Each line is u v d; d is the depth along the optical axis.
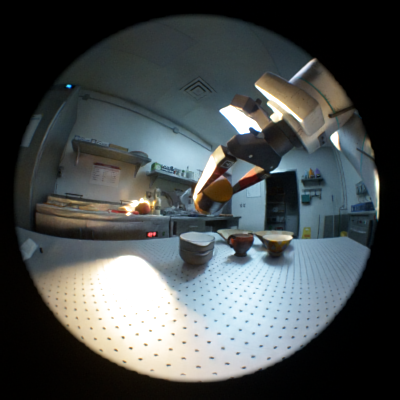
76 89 0.342
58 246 0.236
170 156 2.139
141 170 1.725
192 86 1.278
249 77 0.968
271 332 0.074
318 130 0.073
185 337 0.096
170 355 0.052
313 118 0.058
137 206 0.997
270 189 4.890
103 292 0.157
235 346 0.067
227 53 0.640
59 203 0.576
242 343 0.070
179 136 2.309
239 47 0.496
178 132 2.257
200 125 2.294
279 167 2.852
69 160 0.892
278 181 4.993
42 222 0.296
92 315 0.075
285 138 0.122
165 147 2.058
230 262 0.434
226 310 0.166
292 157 2.574
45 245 0.170
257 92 1.210
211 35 0.372
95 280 0.186
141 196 1.718
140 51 0.522
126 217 0.839
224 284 0.273
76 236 0.517
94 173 1.192
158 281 0.274
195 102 1.621
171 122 2.156
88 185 1.133
